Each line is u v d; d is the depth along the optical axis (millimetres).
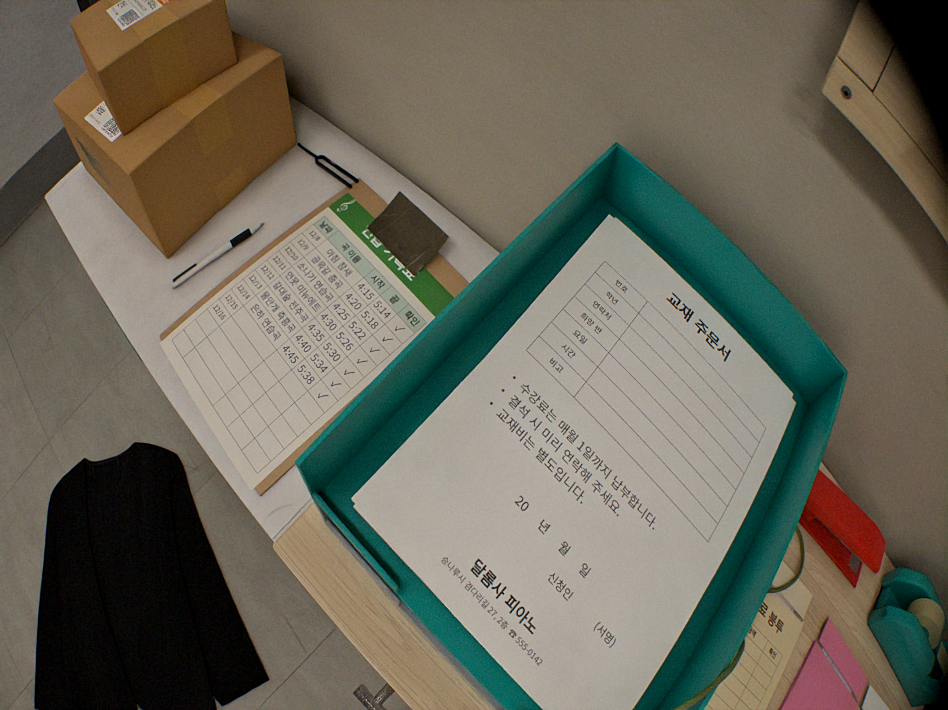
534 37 409
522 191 563
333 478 352
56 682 1112
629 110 388
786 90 258
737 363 375
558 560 328
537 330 385
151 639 1161
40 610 1178
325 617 1204
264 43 735
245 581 1233
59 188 744
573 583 322
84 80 625
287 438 579
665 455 350
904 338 271
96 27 515
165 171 579
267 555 1255
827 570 377
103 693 1109
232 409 591
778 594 374
